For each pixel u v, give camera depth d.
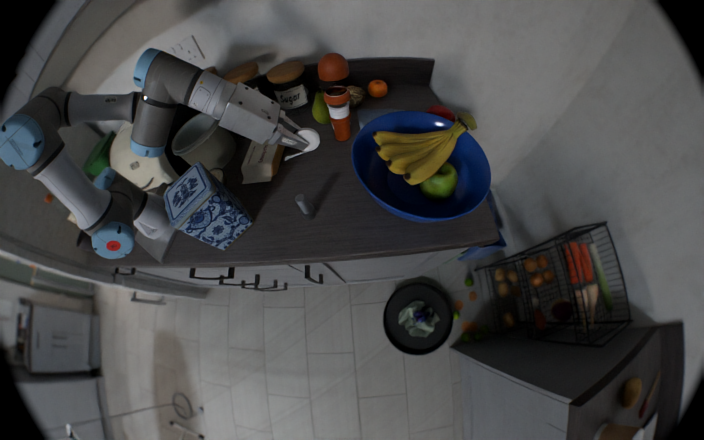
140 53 0.270
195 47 0.338
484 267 1.074
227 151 0.451
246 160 0.399
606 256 0.451
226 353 1.043
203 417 0.832
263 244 0.371
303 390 0.957
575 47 0.298
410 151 0.307
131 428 0.636
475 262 1.210
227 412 0.870
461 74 0.528
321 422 0.870
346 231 0.373
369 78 0.542
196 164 0.284
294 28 0.379
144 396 0.823
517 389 0.415
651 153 0.214
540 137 0.769
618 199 0.393
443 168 0.336
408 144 0.309
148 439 0.634
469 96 0.611
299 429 0.848
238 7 0.284
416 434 0.807
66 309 0.702
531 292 0.950
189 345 1.052
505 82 0.526
